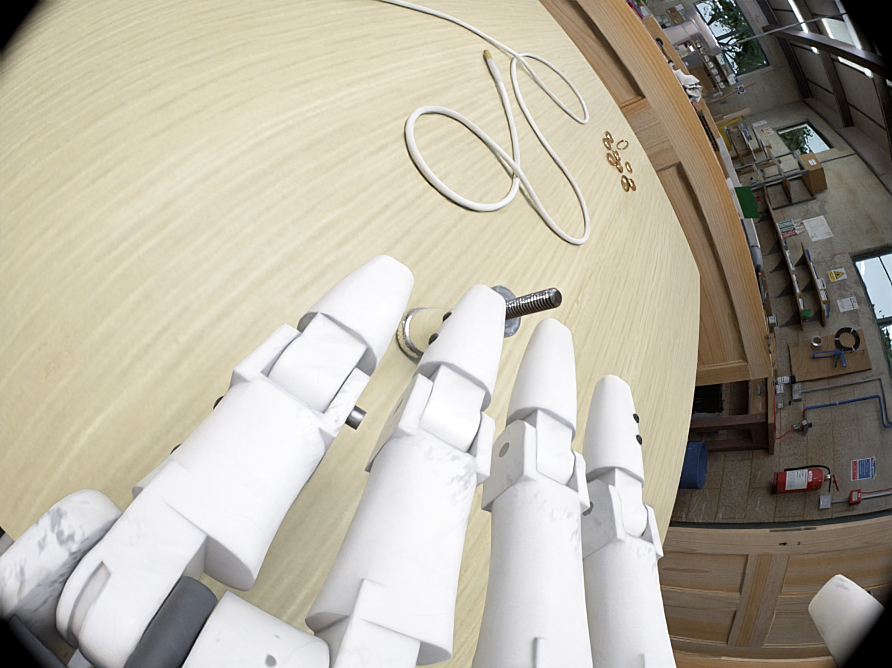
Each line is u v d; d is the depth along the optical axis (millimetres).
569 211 339
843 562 649
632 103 784
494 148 272
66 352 96
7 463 67
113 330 111
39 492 76
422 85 241
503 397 239
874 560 507
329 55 193
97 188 107
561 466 60
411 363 200
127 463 106
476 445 53
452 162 245
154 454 115
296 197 171
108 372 107
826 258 2236
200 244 139
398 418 51
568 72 444
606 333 345
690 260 674
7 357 75
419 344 189
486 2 345
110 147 110
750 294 971
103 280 109
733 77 4210
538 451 60
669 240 577
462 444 54
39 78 74
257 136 160
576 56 497
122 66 109
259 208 158
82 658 196
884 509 854
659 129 792
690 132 748
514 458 59
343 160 191
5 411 71
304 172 175
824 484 1373
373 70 214
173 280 130
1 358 73
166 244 129
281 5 172
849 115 2320
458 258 233
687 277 624
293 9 178
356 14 212
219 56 146
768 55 3491
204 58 140
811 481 1386
